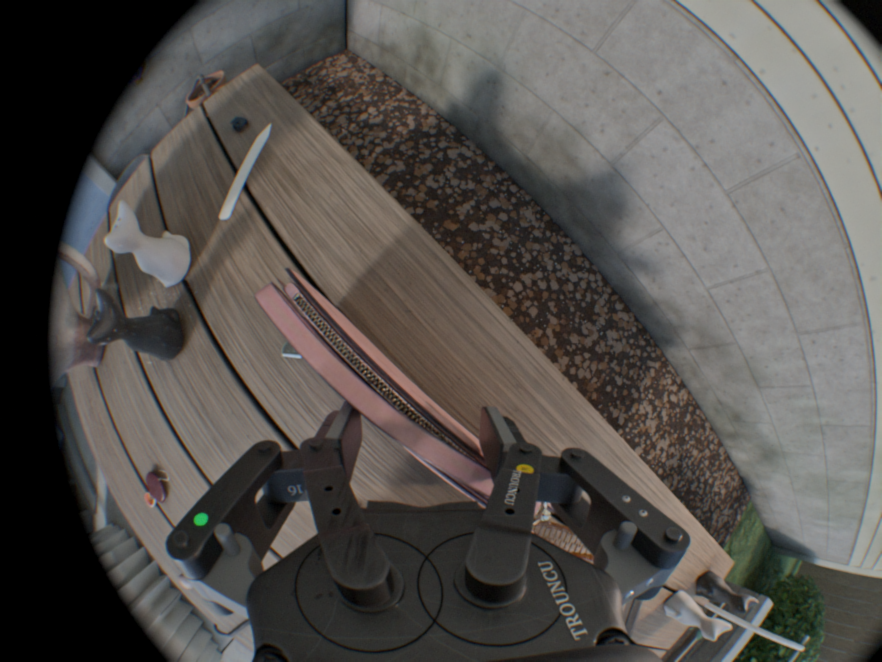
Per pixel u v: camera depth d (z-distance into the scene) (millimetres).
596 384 918
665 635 294
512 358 257
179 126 126
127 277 111
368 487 204
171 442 133
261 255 188
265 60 453
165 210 136
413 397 128
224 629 100
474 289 251
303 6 345
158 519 102
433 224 797
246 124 175
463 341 244
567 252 933
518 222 887
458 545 59
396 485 212
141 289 124
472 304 250
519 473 83
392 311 227
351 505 57
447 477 132
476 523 67
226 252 174
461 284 248
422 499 218
